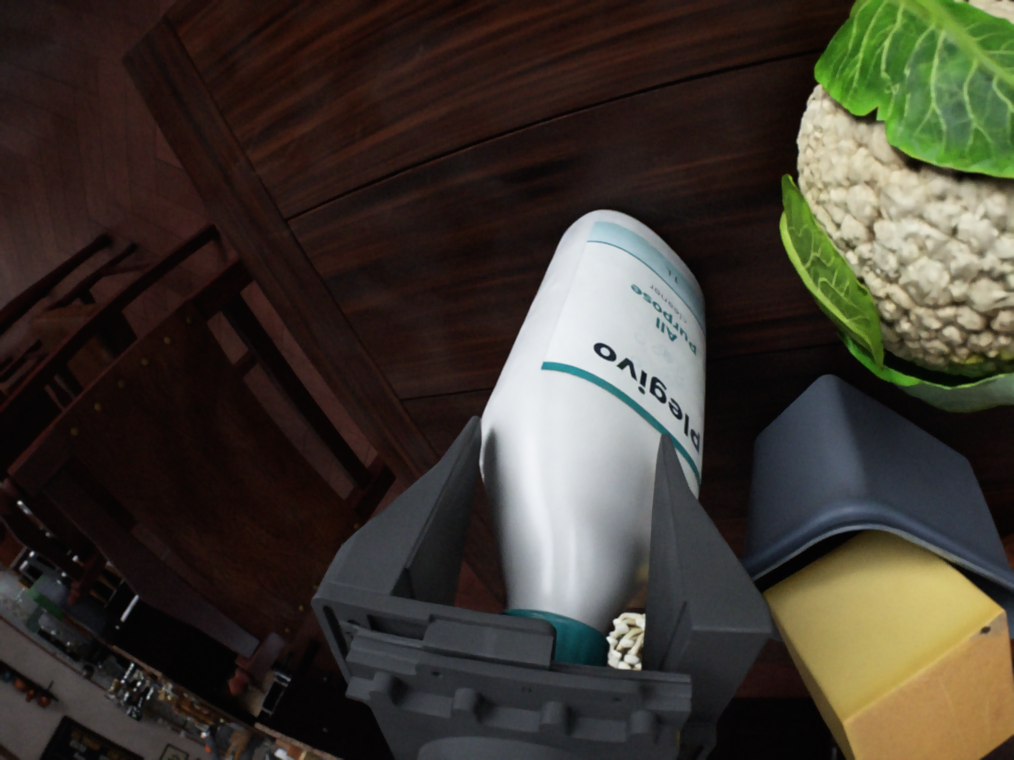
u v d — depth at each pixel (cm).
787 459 32.0
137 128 124.4
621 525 17.9
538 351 21.0
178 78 31.2
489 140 29.6
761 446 36.0
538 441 18.3
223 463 66.7
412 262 36.9
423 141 30.6
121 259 151.5
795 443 32.0
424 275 37.3
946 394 18.8
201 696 476.0
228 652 521.8
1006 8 12.5
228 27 28.0
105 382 52.1
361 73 28.5
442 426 47.8
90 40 107.6
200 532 62.9
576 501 17.5
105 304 114.1
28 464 44.4
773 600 28.6
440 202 33.1
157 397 57.9
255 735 565.1
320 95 30.1
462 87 27.7
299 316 43.8
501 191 31.5
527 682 10.6
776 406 35.9
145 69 31.2
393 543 14.0
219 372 65.6
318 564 77.1
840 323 20.3
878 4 15.0
